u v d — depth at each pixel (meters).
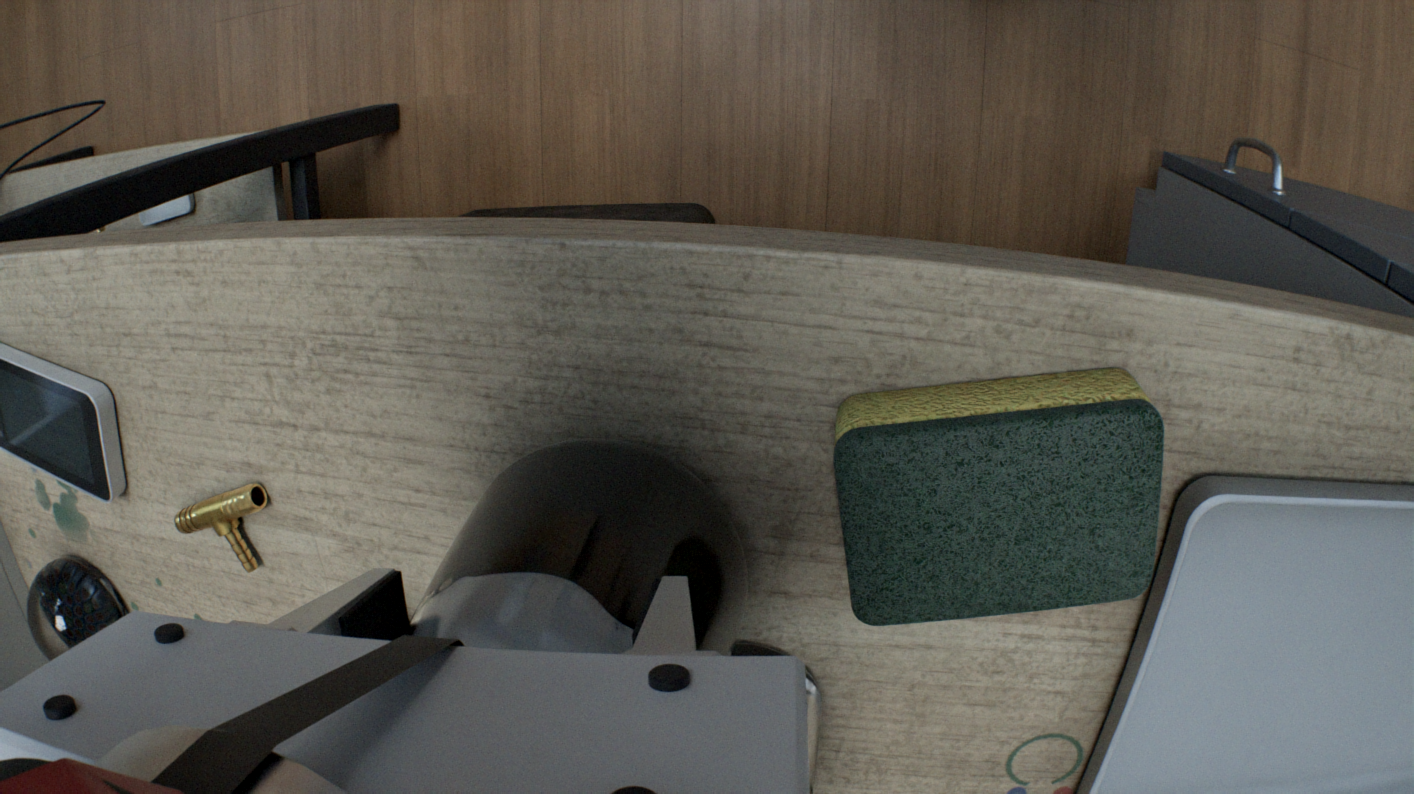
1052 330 0.233
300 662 0.124
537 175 1.118
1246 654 0.263
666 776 0.096
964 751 0.308
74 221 0.566
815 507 0.273
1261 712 0.273
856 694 0.304
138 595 0.373
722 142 1.055
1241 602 0.254
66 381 0.306
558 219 0.274
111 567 0.370
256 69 1.113
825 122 1.019
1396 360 0.208
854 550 0.240
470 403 0.280
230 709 0.107
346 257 0.265
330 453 0.302
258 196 0.921
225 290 0.281
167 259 0.280
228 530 0.319
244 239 0.271
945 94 0.972
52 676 0.109
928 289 0.235
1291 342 0.216
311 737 0.102
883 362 0.248
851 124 1.013
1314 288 0.522
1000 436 0.216
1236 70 0.862
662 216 0.988
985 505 0.226
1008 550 0.231
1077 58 0.913
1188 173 0.790
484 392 0.278
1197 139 0.917
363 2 1.044
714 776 0.095
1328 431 0.224
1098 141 0.953
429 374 0.279
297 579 0.336
